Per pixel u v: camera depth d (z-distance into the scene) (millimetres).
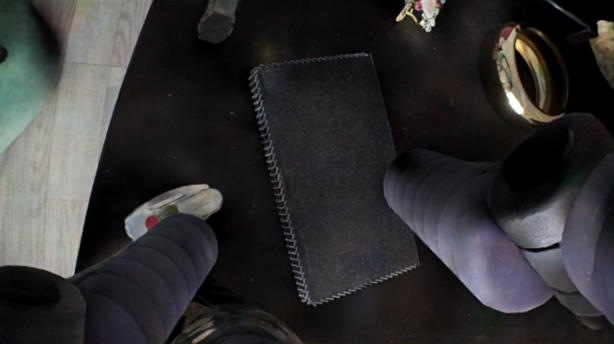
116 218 187
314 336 219
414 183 66
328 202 218
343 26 241
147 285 54
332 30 238
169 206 154
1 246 670
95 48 771
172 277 61
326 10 238
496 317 270
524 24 261
